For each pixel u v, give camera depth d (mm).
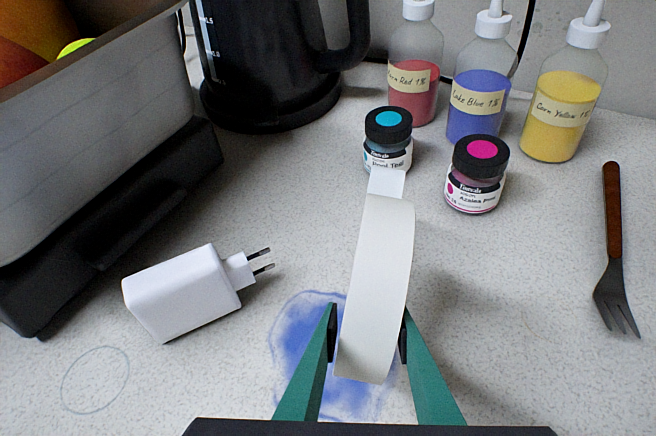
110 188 336
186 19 734
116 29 265
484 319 303
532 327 296
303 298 328
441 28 514
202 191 424
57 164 267
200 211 404
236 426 75
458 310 310
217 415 273
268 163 445
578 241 342
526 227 356
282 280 341
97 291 350
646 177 384
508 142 434
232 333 313
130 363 303
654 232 341
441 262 340
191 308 293
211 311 305
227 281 293
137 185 346
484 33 353
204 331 316
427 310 312
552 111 367
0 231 250
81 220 316
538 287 317
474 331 297
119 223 340
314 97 484
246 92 453
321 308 320
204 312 302
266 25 408
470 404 265
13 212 253
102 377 297
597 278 317
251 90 451
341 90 531
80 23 392
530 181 393
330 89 496
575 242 341
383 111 391
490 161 331
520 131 444
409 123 374
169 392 286
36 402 288
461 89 388
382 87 527
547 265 329
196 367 297
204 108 506
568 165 403
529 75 498
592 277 318
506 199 380
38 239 275
